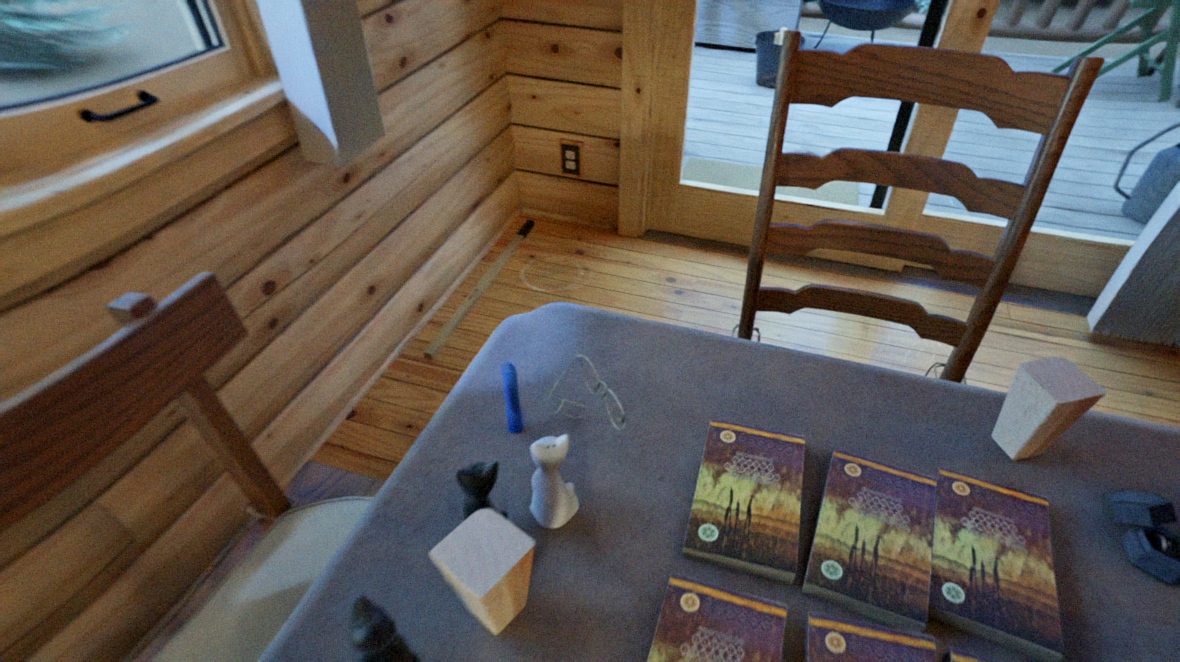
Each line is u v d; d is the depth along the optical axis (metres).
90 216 1.010
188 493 1.328
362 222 1.684
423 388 1.888
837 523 0.660
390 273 1.851
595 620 0.598
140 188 1.073
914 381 0.833
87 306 1.060
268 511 1.003
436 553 0.513
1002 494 0.690
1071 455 0.756
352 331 1.756
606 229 2.579
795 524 0.656
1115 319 2.074
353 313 1.726
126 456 1.180
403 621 0.593
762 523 0.656
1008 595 0.602
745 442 0.738
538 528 0.669
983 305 1.130
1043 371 0.685
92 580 1.174
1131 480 0.731
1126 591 0.632
